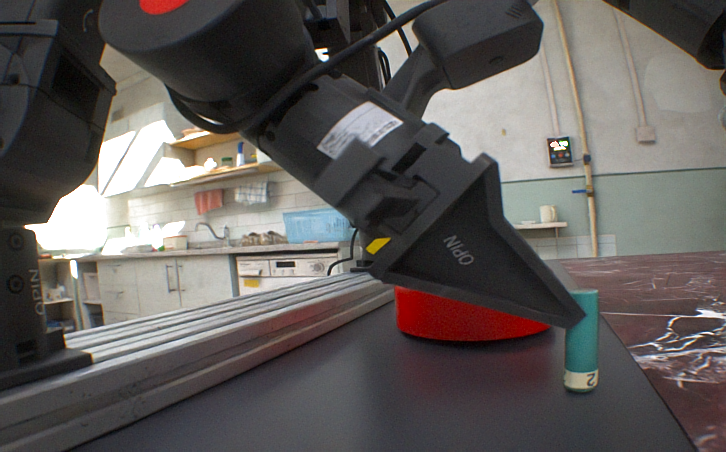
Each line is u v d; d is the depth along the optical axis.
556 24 1.874
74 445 0.116
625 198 1.813
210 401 0.170
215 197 2.722
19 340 0.117
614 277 0.475
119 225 3.362
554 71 1.905
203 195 2.758
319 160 0.156
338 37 0.189
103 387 0.133
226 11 0.099
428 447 0.123
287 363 0.229
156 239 2.965
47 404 0.111
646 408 0.129
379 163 0.091
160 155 2.654
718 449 0.090
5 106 0.099
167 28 0.102
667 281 0.401
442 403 0.160
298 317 0.268
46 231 3.005
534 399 0.154
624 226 1.822
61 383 0.118
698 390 0.132
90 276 2.870
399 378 0.195
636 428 0.116
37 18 0.104
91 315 2.759
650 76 1.711
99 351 0.162
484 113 2.070
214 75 0.123
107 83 0.151
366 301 0.381
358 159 0.089
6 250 0.116
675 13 0.160
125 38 0.104
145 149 2.725
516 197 2.032
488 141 2.072
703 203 1.656
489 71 0.171
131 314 2.450
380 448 0.125
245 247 1.979
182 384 0.170
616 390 0.150
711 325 0.215
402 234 0.132
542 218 1.904
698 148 1.648
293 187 2.551
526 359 0.207
